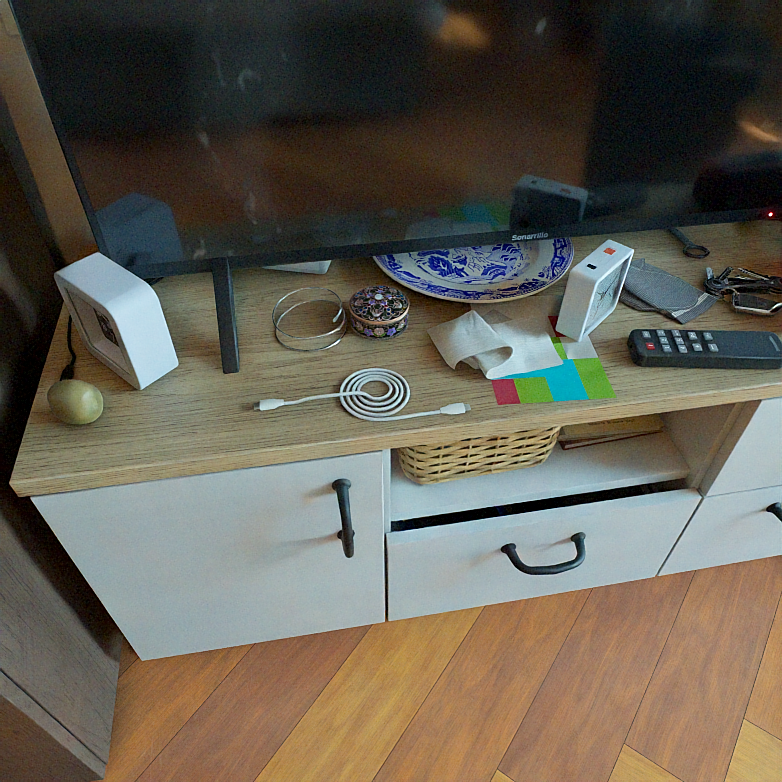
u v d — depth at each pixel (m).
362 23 0.567
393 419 0.646
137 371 0.650
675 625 1.033
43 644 0.707
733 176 0.747
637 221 0.770
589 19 0.596
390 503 0.802
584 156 0.696
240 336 0.740
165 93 0.580
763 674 0.977
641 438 0.876
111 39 0.542
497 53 0.605
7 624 0.636
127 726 0.926
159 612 0.805
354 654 1.001
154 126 0.599
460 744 0.910
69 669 0.766
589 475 0.832
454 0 0.566
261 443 0.627
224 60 0.569
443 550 0.815
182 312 0.771
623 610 1.052
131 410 0.658
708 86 0.663
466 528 0.801
